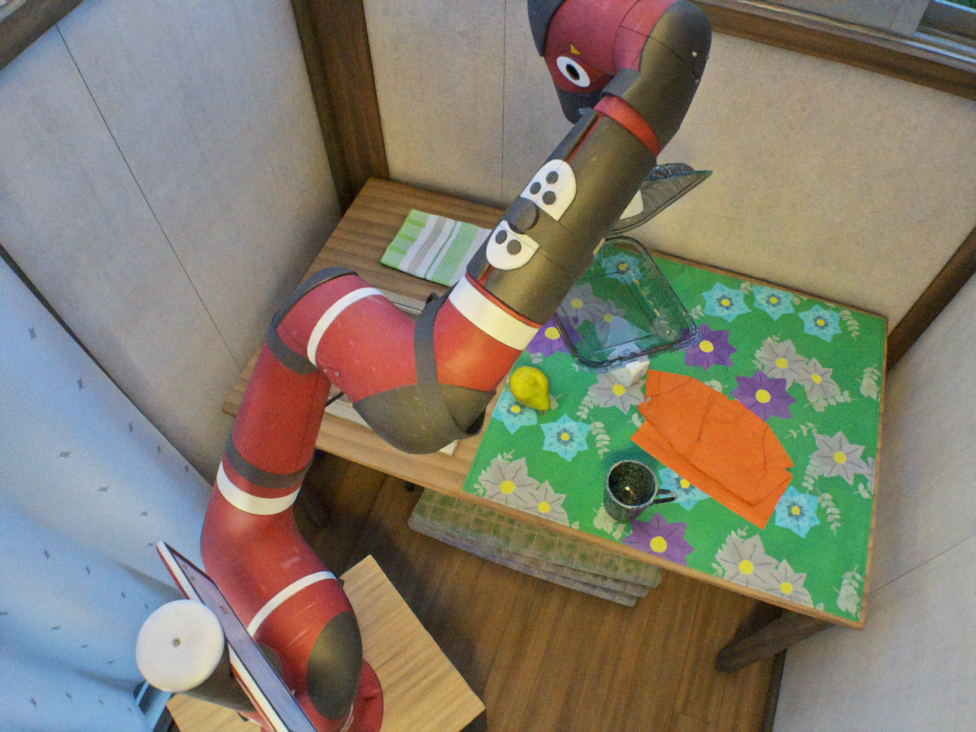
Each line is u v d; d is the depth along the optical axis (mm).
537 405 1252
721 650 1673
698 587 1760
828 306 1410
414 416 638
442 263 1448
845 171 1175
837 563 1120
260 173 1309
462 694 1115
